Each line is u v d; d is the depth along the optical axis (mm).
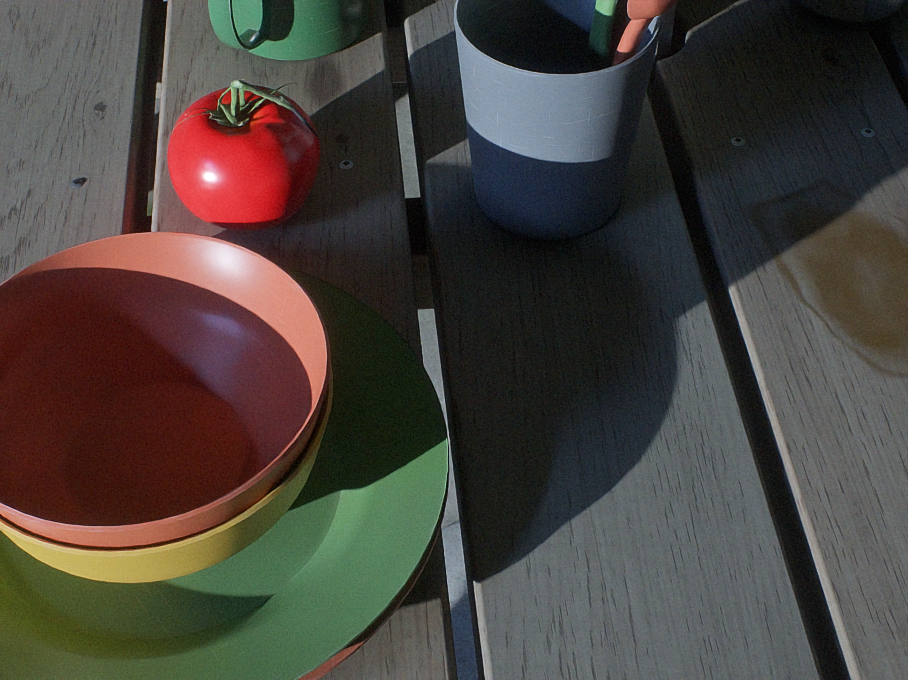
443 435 568
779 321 645
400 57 889
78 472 551
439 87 762
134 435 564
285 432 547
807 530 569
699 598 547
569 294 657
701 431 602
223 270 568
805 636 535
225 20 724
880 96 756
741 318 648
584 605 545
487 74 612
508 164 647
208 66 776
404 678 524
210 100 665
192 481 549
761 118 744
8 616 520
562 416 608
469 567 572
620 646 533
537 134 625
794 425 604
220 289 574
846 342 636
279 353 565
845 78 767
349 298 619
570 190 653
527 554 561
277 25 759
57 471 550
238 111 656
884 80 766
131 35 796
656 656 530
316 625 513
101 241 563
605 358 630
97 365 576
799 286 660
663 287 660
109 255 566
